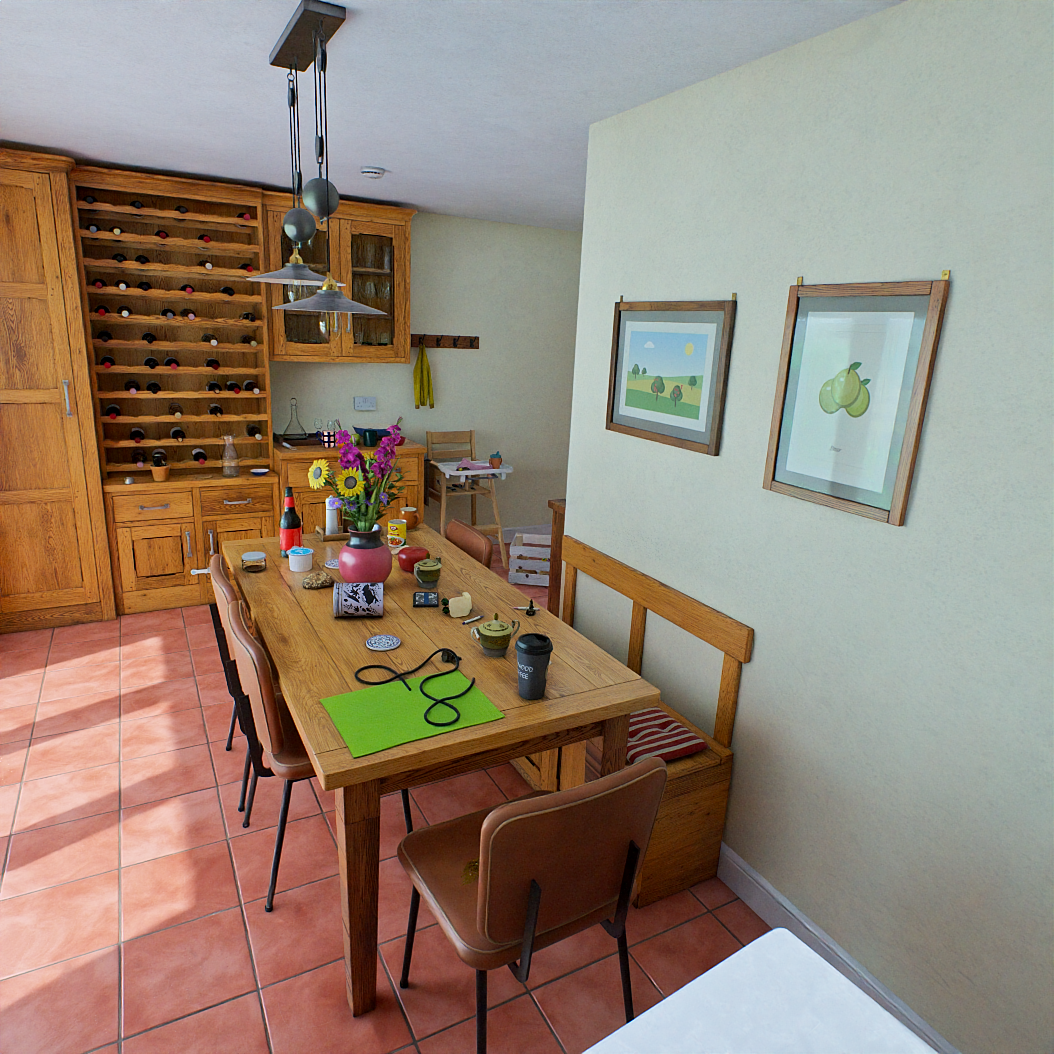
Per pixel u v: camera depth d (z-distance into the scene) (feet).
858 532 5.821
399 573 8.982
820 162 5.828
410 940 6.021
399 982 6.244
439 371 17.039
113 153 11.365
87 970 6.218
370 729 5.516
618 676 6.567
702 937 6.860
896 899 5.812
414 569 8.330
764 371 6.532
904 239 5.266
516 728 5.651
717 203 6.856
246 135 9.822
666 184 7.459
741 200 6.592
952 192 4.937
